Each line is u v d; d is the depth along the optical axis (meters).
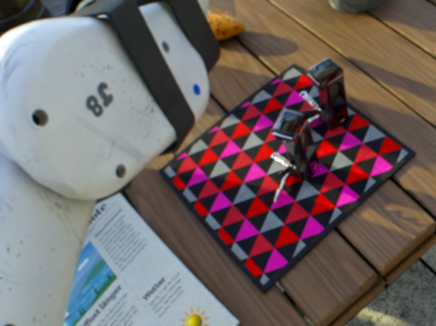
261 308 0.518
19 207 0.159
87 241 0.551
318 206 0.570
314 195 0.577
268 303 0.520
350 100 0.649
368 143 0.611
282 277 0.534
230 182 0.589
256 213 0.568
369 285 0.543
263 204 0.573
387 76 0.669
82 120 0.174
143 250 0.544
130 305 0.512
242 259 0.541
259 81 0.672
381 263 0.540
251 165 0.600
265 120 0.633
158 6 0.239
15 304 0.153
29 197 0.164
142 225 0.560
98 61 0.182
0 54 0.145
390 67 0.677
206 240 0.556
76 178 0.173
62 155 0.165
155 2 0.219
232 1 0.572
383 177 0.587
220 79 0.678
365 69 0.677
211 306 0.512
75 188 0.173
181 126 0.244
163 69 0.224
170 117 0.234
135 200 0.585
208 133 0.626
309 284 0.530
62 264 0.180
